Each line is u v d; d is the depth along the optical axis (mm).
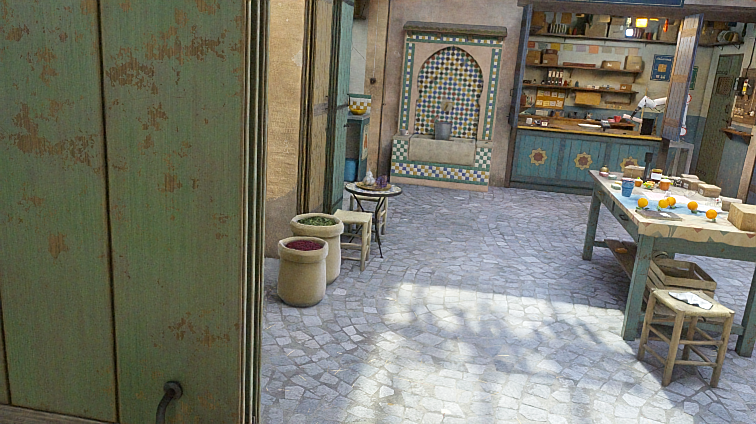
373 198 5198
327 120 4836
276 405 2747
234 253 522
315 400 2805
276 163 4490
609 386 3120
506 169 8012
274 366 3086
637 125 9653
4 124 529
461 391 2978
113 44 494
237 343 543
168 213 523
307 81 4347
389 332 3559
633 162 7687
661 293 3274
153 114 503
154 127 505
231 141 497
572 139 7765
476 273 4679
